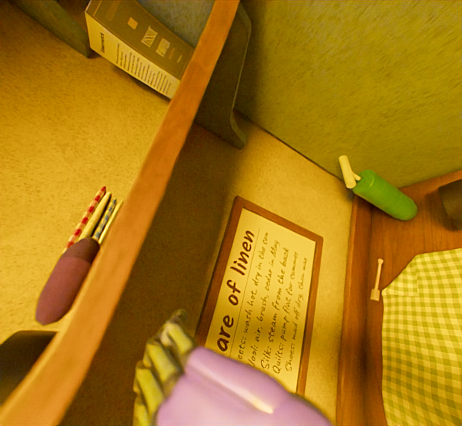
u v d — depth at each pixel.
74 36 0.436
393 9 0.375
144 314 0.423
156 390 0.177
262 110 0.579
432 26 0.387
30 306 0.357
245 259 0.533
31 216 0.376
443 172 0.632
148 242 0.450
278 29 0.417
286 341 0.543
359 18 0.385
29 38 0.433
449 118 0.499
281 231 0.601
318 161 0.698
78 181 0.414
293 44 0.433
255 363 0.496
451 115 0.493
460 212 0.493
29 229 0.372
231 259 0.516
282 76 0.491
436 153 0.581
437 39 0.398
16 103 0.402
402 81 0.451
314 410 0.135
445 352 0.506
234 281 0.509
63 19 0.427
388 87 0.465
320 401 0.567
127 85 0.491
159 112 0.513
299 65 0.463
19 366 0.242
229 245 0.512
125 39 0.400
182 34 0.462
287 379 0.525
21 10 0.438
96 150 0.438
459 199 0.492
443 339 0.513
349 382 0.579
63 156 0.411
